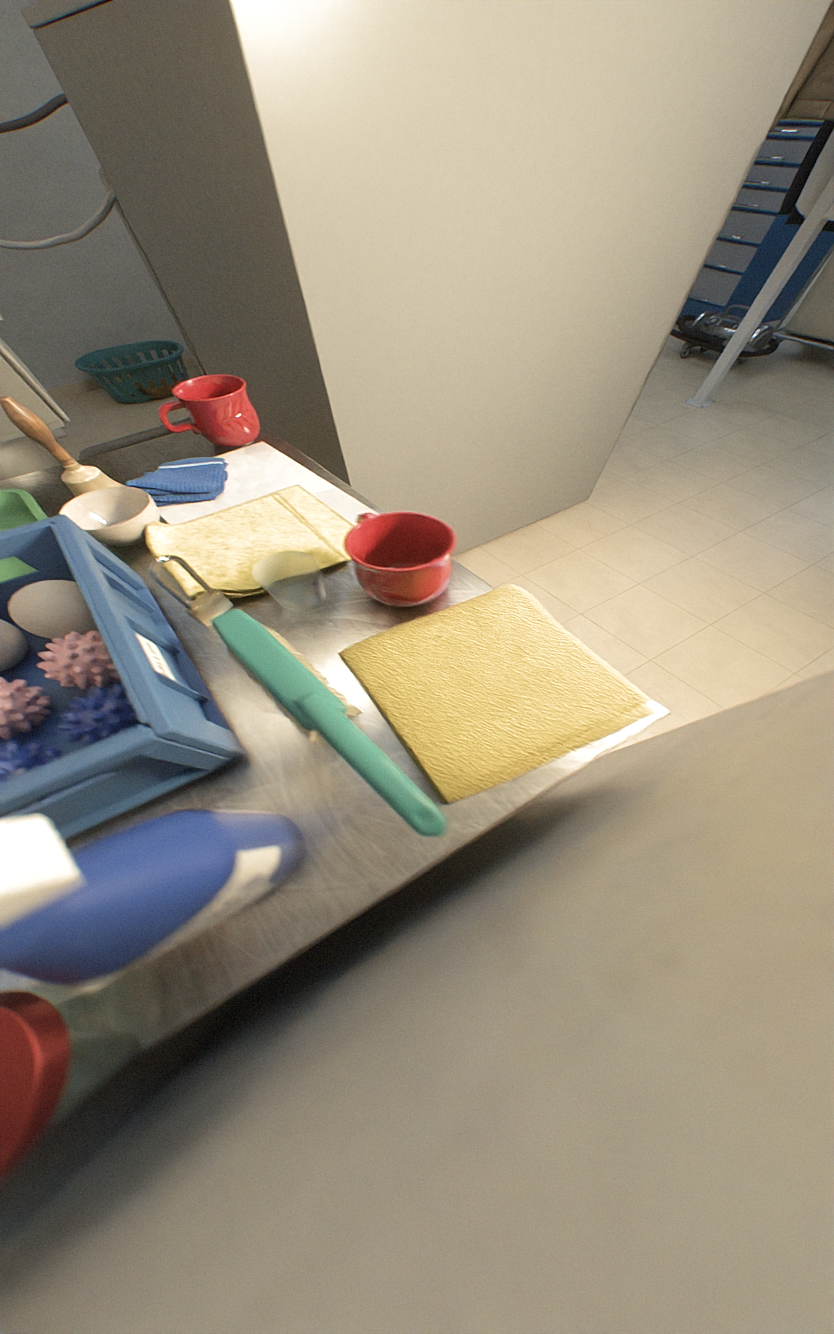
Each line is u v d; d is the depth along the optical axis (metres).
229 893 0.192
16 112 1.828
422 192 0.650
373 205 0.633
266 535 0.497
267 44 0.469
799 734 0.227
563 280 0.897
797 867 0.117
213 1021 0.432
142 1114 0.268
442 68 0.552
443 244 0.724
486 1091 0.104
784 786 0.174
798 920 0.098
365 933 0.429
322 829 0.306
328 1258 0.085
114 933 0.146
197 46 0.509
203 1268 0.103
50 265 2.233
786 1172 0.056
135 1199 0.159
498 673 0.370
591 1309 0.054
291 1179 0.116
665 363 2.692
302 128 0.534
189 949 0.267
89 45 0.675
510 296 0.866
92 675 0.336
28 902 0.105
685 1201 0.059
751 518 1.759
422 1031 0.154
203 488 0.542
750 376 2.540
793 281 2.804
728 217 2.549
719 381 2.238
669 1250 0.055
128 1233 0.139
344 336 0.766
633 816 0.263
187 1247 0.114
